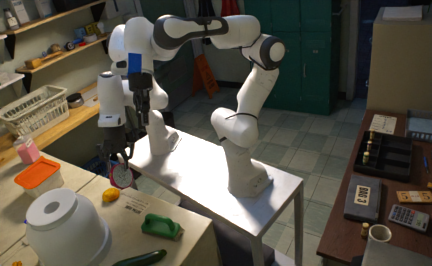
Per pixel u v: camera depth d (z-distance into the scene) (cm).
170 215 118.2
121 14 292.8
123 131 105.9
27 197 142.9
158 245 106.9
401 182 139.8
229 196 136.0
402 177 138.9
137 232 113.7
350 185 141.2
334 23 291.2
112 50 120.9
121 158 179.4
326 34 289.2
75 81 277.0
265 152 299.5
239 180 130.9
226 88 445.2
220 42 102.0
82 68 280.9
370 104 197.8
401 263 84.5
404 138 161.1
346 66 338.4
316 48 301.9
